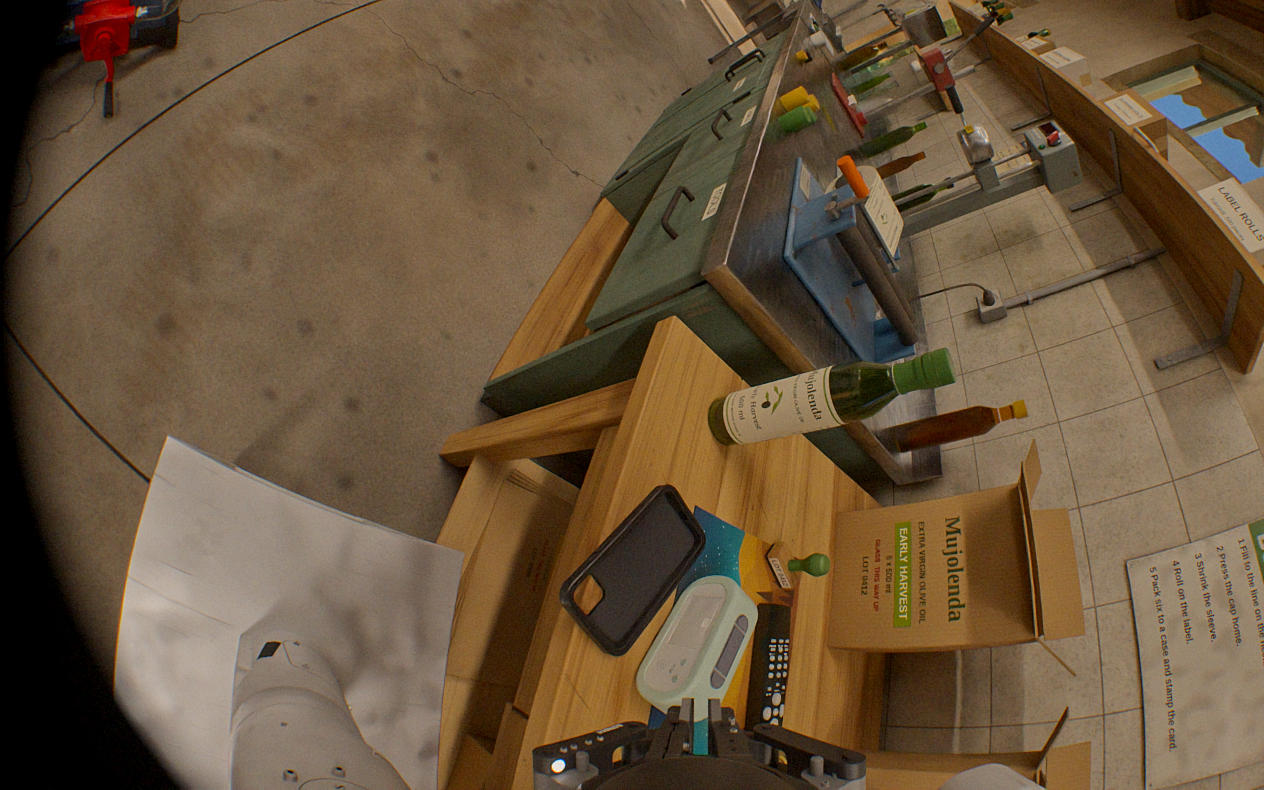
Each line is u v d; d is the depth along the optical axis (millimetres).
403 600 296
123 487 264
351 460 699
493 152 1258
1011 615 445
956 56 2327
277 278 650
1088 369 854
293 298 675
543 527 803
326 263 758
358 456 715
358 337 791
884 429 852
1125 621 501
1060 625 495
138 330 358
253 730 69
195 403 442
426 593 318
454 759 453
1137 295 868
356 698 212
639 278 727
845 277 901
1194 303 751
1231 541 447
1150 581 511
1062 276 1047
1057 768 339
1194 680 350
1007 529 527
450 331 1001
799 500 625
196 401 445
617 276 800
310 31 751
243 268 583
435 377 932
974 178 1525
